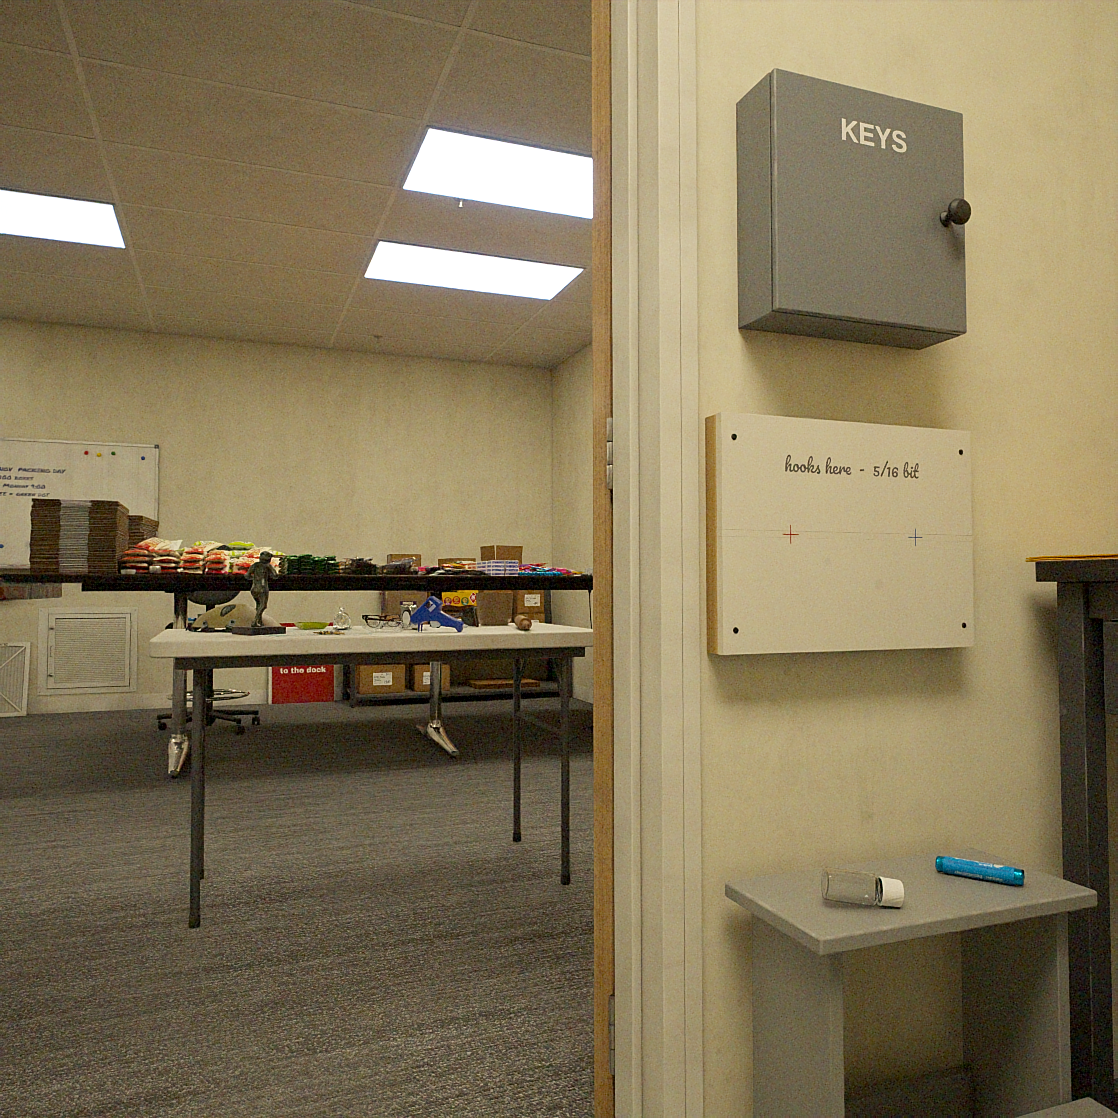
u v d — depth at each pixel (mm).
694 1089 1067
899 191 1129
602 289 1257
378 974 1945
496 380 7182
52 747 4699
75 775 4001
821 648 1120
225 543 6409
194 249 4753
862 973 1173
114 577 3554
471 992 1859
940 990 1218
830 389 1187
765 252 1081
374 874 2621
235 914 2302
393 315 5915
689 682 1083
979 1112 1149
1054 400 1332
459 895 2442
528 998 1831
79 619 6057
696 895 1076
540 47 2971
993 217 1301
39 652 5965
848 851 1172
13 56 3022
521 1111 1437
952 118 1165
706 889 1095
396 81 3174
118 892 2469
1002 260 1305
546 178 3909
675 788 1071
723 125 1141
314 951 2068
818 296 1079
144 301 5612
